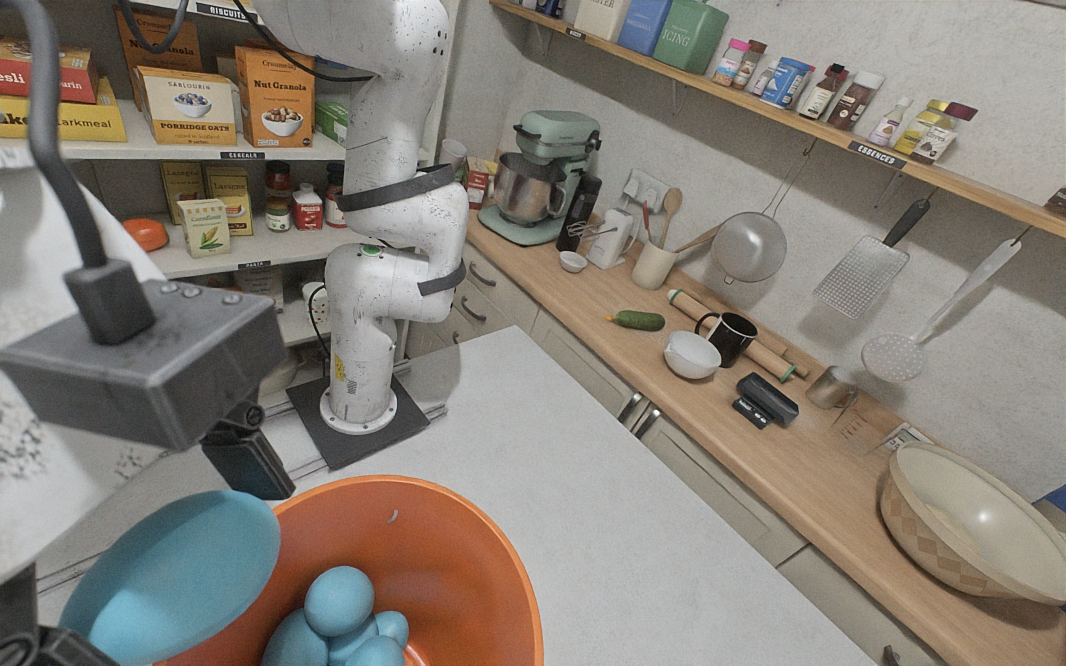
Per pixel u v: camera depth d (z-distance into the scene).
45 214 0.132
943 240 0.963
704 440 0.945
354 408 0.708
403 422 0.771
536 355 1.054
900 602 0.748
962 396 1.002
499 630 0.403
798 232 1.159
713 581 0.728
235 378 0.119
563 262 1.301
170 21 0.973
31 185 0.130
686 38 1.087
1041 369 0.903
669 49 1.123
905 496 0.770
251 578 0.188
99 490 0.141
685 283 1.405
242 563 0.185
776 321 1.251
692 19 1.067
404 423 0.770
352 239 1.417
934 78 0.914
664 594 0.689
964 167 0.913
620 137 1.466
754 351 1.185
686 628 0.658
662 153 1.375
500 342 1.055
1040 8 0.797
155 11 1.009
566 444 0.868
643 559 0.725
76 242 0.095
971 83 0.879
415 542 0.462
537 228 1.415
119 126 0.887
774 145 1.151
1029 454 0.946
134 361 0.100
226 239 1.171
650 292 1.367
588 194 1.284
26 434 0.123
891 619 0.782
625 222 1.296
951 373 1.006
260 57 0.953
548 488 0.779
